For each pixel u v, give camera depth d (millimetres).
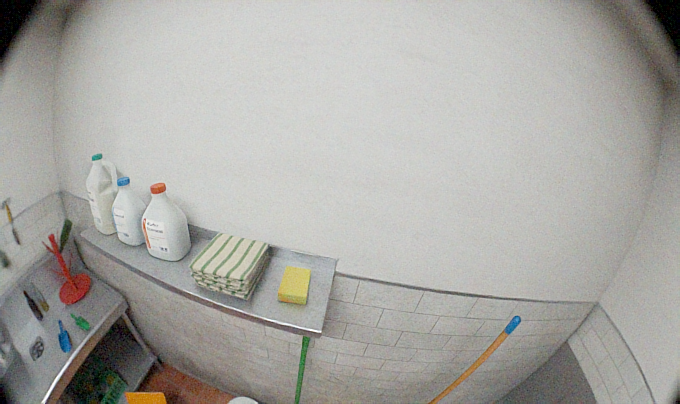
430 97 408
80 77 372
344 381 932
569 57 271
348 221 557
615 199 399
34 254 459
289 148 491
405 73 392
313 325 441
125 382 868
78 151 537
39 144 403
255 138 486
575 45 243
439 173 479
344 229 568
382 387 937
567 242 503
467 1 283
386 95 419
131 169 554
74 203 682
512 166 443
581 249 504
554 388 665
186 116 468
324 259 606
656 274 255
